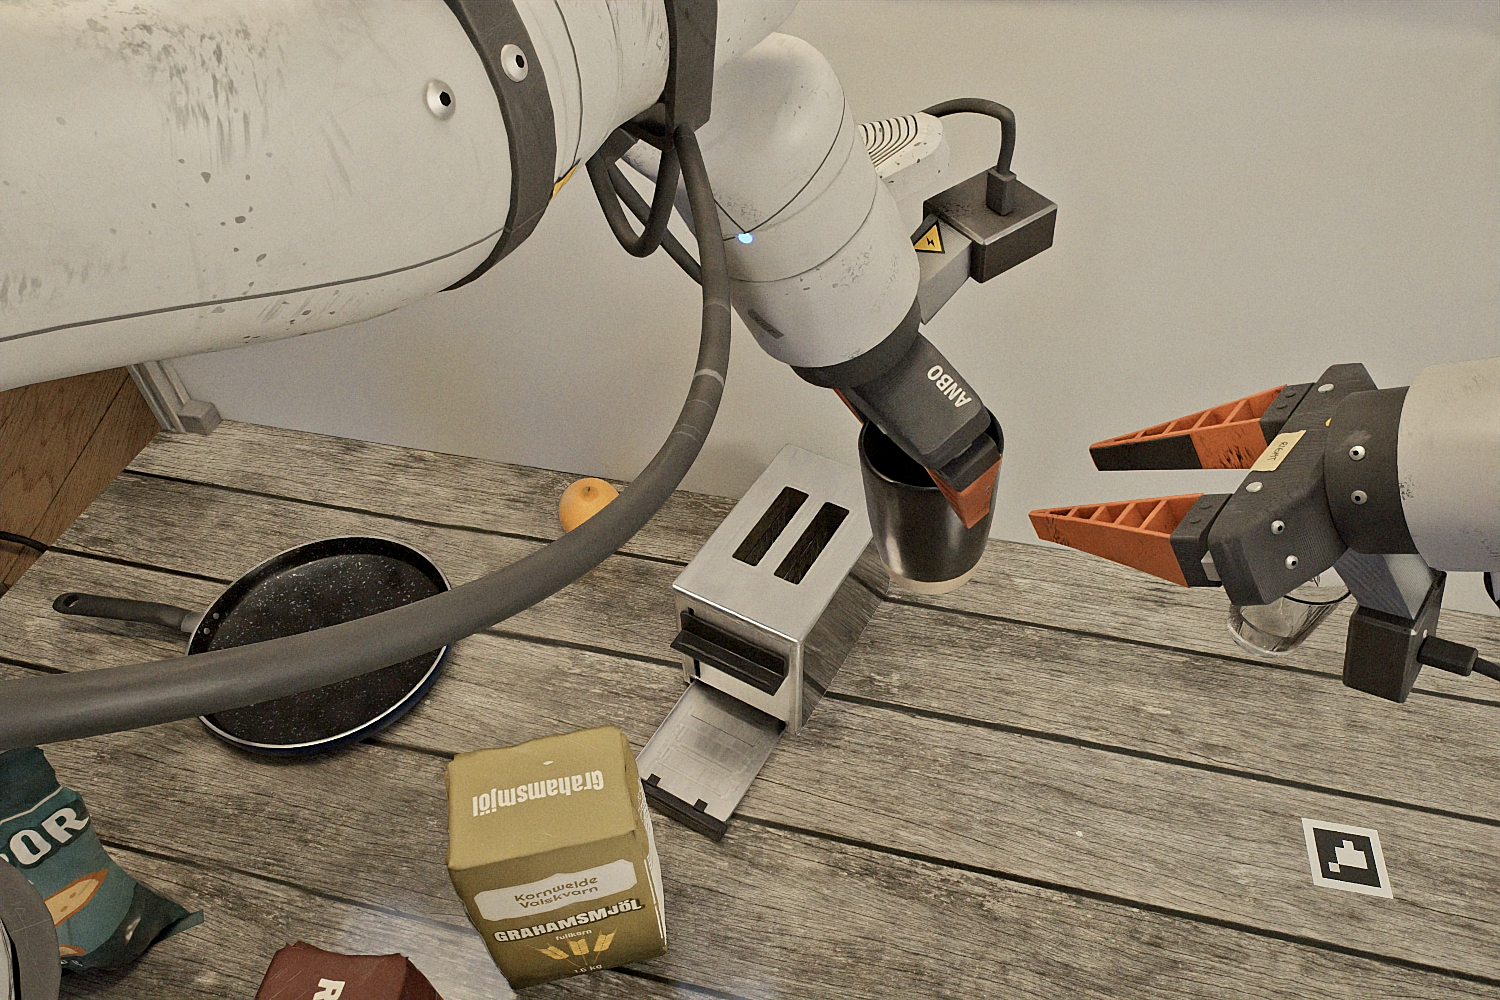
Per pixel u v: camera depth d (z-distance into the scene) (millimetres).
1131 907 726
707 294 199
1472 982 684
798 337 386
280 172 146
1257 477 383
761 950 712
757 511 824
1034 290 773
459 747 833
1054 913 724
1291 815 771
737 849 765
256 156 142
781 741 828
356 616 922
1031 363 821
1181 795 785
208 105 137
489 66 168
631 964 708
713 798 787
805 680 784
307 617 923
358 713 849
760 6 255
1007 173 415
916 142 406
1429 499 336
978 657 881
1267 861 747
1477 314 703
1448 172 642
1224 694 847
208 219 142
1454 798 777
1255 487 376
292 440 1106
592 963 686
